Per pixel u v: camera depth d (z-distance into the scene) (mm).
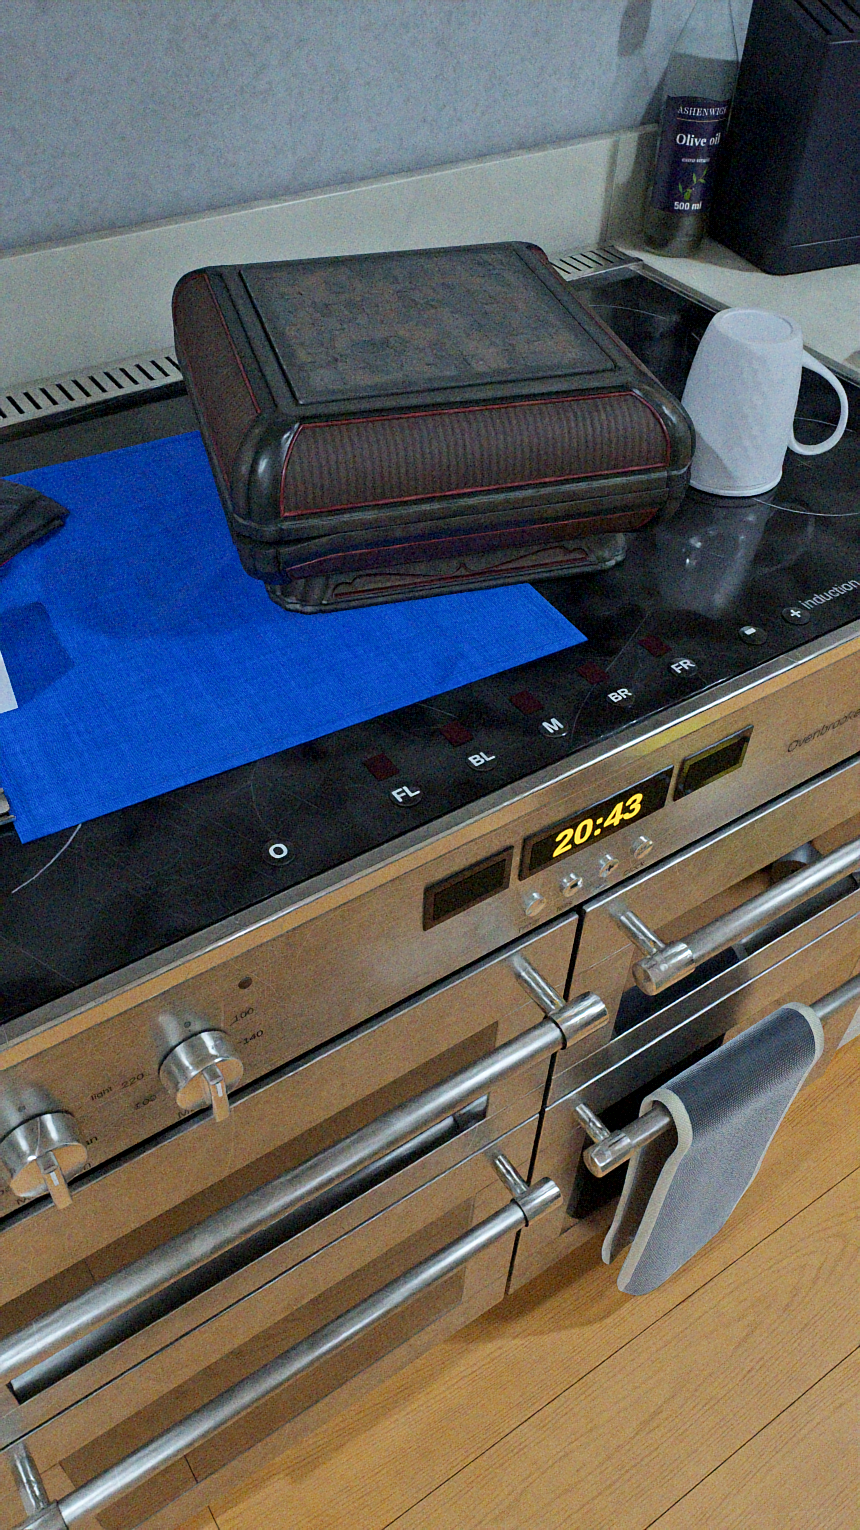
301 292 784
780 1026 1043
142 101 898
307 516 676
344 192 1017
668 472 728
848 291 1140
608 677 717
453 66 1024
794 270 1162
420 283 801
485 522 712
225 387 709
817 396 992
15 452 891
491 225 1125
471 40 1019
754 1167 1211
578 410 700
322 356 718
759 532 839
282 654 724
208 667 713
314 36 941
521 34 1042
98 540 807
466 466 687
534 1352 1303
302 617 751
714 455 853
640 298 1128
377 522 690
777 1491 1211
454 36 1008
